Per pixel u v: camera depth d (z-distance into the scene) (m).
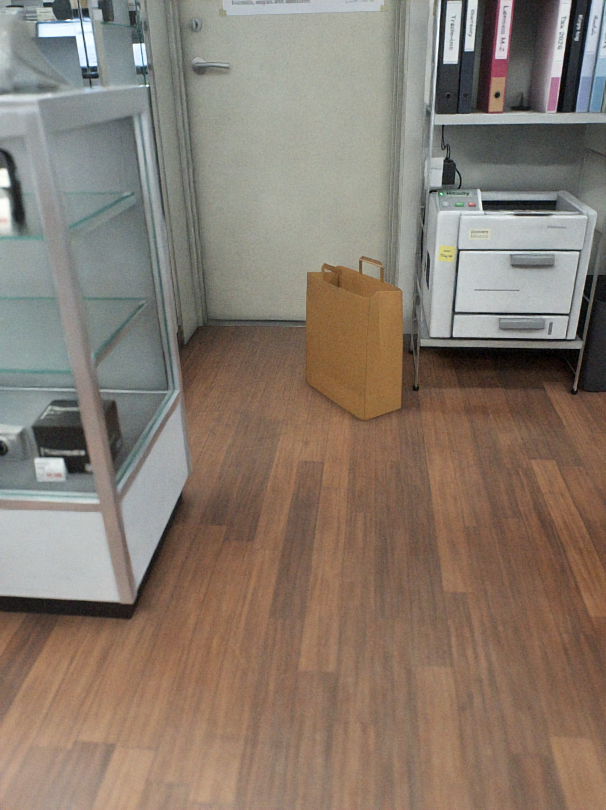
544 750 1.006
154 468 1.323
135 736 1.042
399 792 0.953
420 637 1.210
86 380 0.993
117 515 1.117
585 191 2.110
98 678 1.143
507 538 1.454
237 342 2.510
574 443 1.805
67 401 1.218
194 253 2.532
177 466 1.485
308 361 2.136
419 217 2.096
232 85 2.299
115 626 1.249
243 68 2.271
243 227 2.528
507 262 1.871
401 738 1.029
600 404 2.003
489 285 1.906
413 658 1.168
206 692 1.113
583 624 1.228
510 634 1.211
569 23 1.662
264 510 1.564
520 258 1.836
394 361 1.925
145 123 1.216
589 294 2.009
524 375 2.197
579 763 0.985
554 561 1.384
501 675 1.131
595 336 1.994
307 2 2.161
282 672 1.147
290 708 1.082
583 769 0.977
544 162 2.082
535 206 2.076
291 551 1.431
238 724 1.058
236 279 2.628
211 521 1.531
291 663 1.164
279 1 2.167
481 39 1.941
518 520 1.510
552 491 1.608
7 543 1.168
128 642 1.213
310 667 1.155
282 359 2.357
